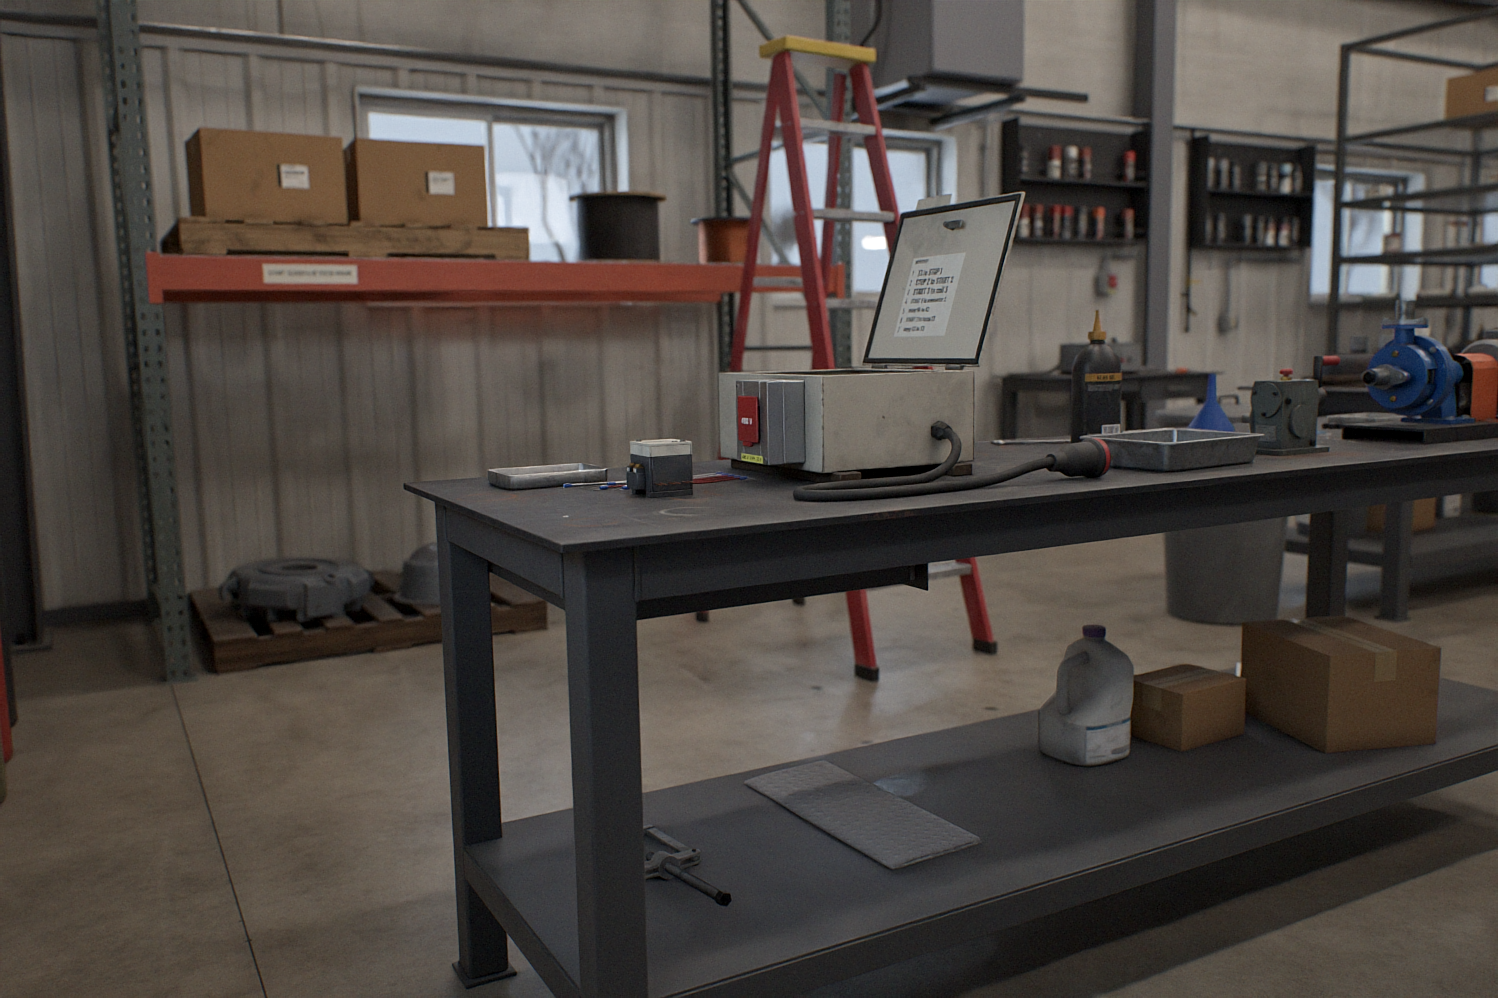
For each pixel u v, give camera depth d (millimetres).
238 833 2758
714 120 5927
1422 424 2490
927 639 4413
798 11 6402
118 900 2432
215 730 3511
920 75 5805
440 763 3197
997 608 4895
